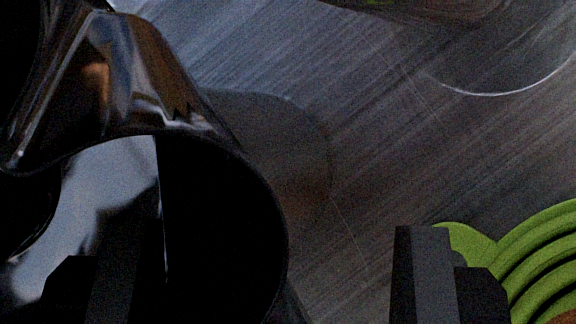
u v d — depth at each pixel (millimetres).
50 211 280
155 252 181
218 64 493
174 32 496
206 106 178
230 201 187
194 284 182
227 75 492
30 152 160
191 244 191
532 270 454
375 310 483
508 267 464
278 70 488
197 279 182
